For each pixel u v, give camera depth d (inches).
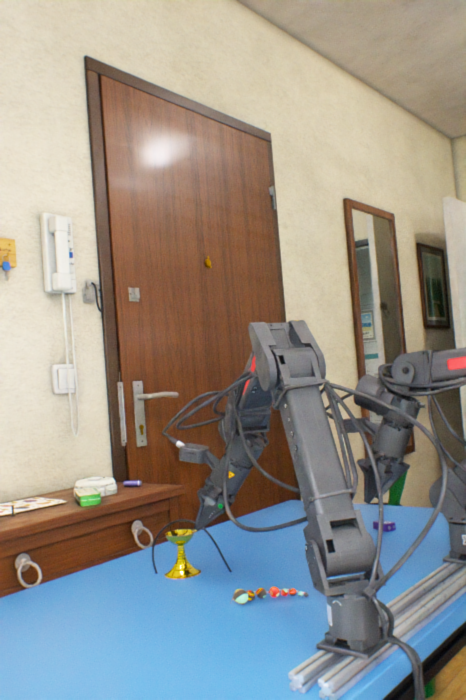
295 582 46.10
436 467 155.91
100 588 48.24
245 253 103.03
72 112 79.47
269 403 45.57
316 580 32.83
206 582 47.69
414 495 145.11
